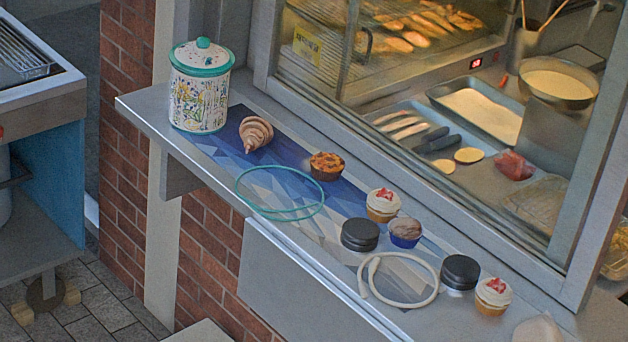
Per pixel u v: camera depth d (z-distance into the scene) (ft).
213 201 8.395
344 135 7.059
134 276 10.005
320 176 6.741
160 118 7.230
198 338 8.524
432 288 5.988
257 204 6.514
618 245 6.303
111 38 8.857
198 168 6.815
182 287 9.297
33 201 10.023
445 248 6.312
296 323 6.391
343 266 6.091
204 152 6.927
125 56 8.765
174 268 9.299
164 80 8.389
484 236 6.304
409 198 6.707
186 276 9.170
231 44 7.701
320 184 6.742
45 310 9.806
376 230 6.191
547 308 5.929
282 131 7.228
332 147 7.118
